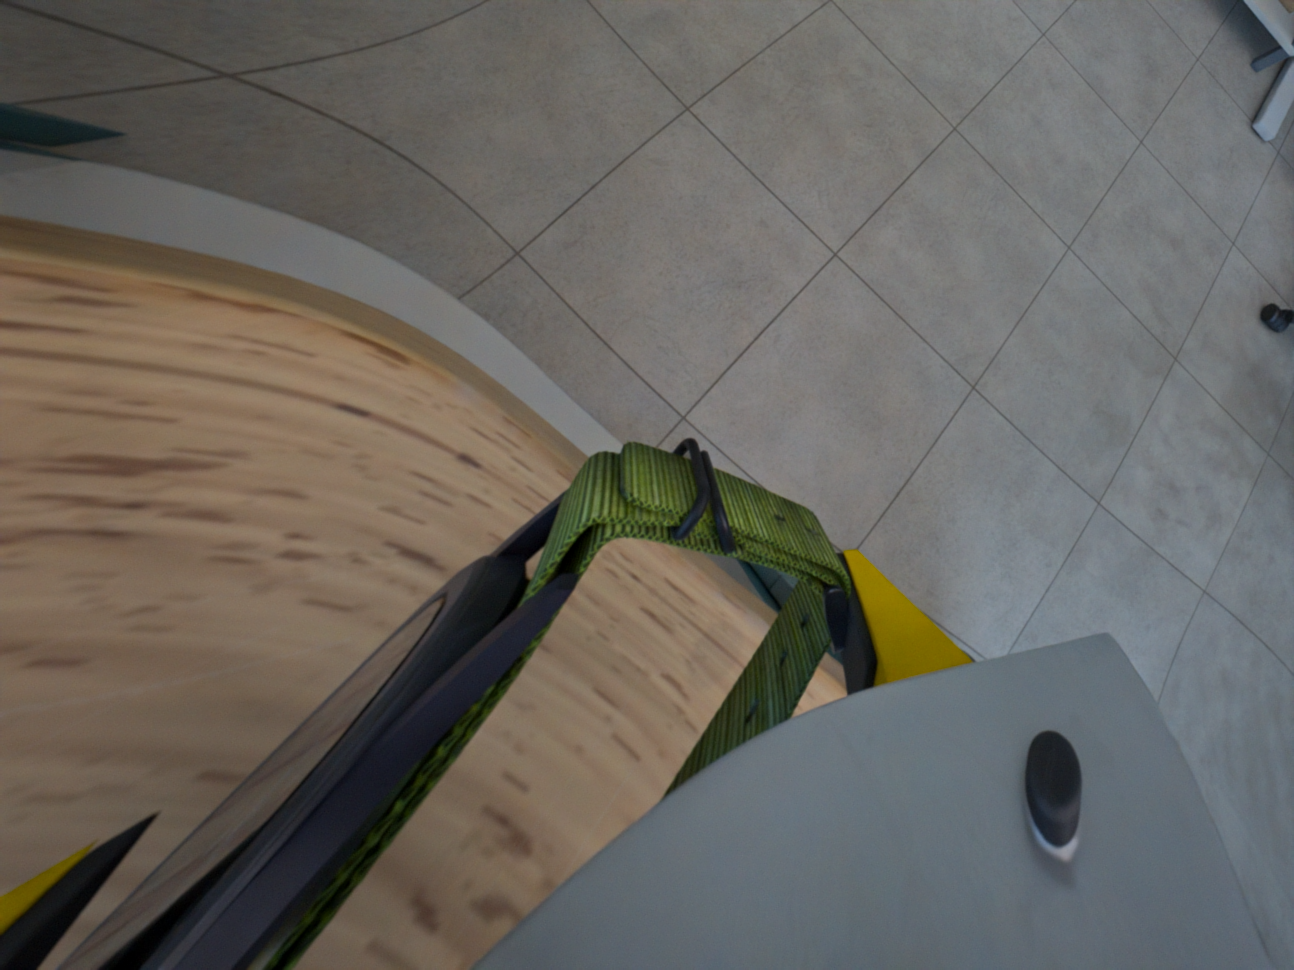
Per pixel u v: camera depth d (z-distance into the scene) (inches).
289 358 6.47
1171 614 48.12
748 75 45.27
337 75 34.28
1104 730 2.95
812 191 45.03
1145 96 63.33
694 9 44.75
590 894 2.51
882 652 4.09
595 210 38.09
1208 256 61.07
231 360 6.41
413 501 6.48
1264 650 51.17
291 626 6.24
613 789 6.68
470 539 6.54
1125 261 56.21
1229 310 60.34
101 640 6.10
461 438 6.65
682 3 44.45
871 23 51.15
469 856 6.40
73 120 28.94
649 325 37.74
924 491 42.56
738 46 45.52
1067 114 57.96
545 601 3.58
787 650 4.78
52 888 3.83
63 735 6.05
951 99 52.60
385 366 6.61
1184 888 2.66
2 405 6.22
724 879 2.49
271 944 3.44
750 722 4.65
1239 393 58.01
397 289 29.19
